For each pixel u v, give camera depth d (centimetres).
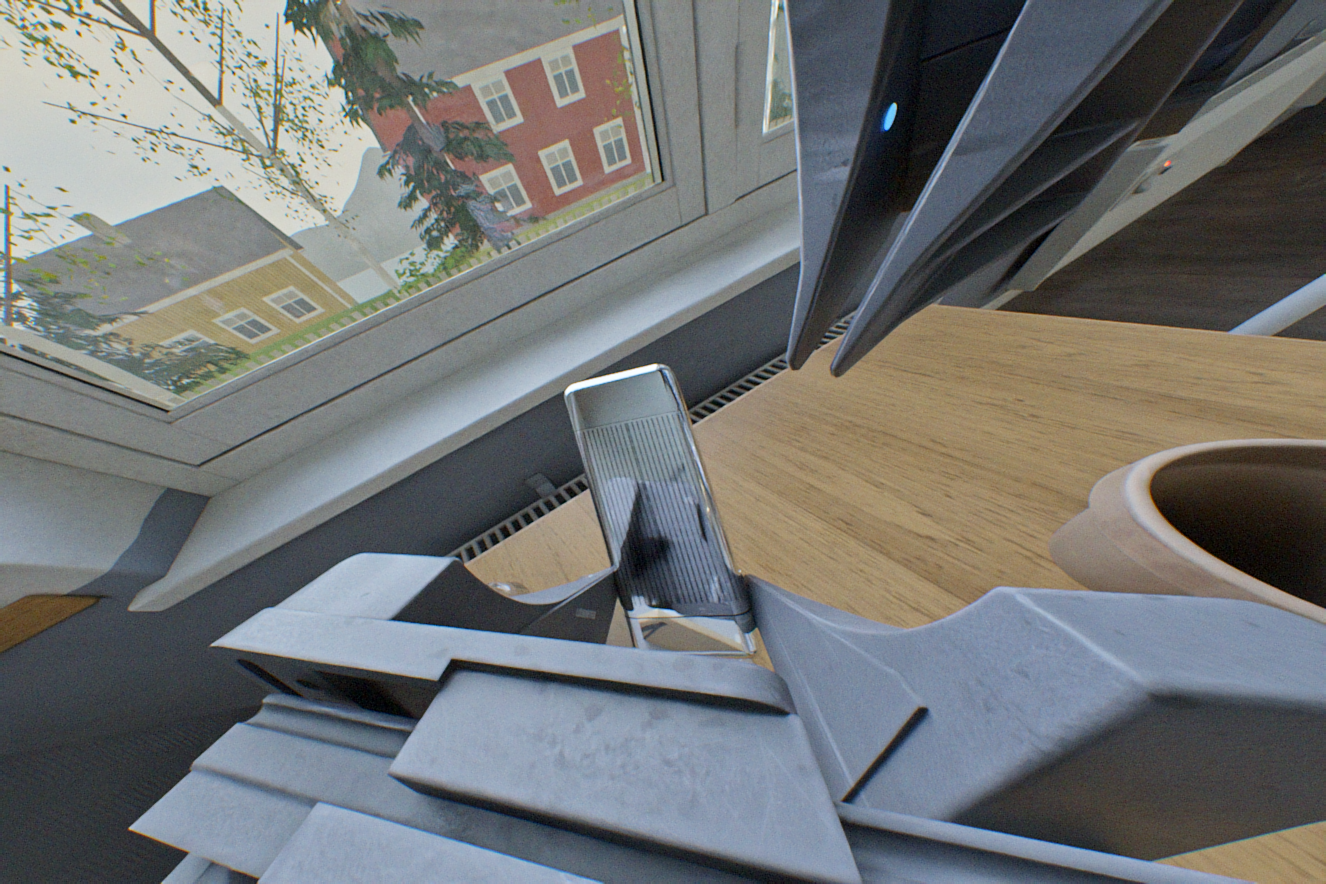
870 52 5.9
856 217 8.4
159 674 39.3
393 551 45.4
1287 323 30.7
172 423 34.0
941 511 22.5
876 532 22.8
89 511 30.4
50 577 26.2
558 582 27.4
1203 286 102.2
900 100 6.9
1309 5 74.7
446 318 40.3
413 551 47.7
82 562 27.3
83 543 28.3
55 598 27.0
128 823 38.4
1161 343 26.2
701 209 47.6
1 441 28.5
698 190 45.3
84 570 27.2
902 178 9.4
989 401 27.2
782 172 50.2
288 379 36.4
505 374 39.8
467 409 36.2
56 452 30.8
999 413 26.2
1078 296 114.6
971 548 20.5
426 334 40.4
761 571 23.2
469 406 36.6
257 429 38.3
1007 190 7.4
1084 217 81.1
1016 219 8.7
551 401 40.7
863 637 5.2
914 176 9.5
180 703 45.0
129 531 31.5
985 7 6.0
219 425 36.1
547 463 49.2
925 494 23.6
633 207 42.5
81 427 30.7
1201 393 22.7
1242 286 98.1
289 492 35.1
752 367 60.7
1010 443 24.3
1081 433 23.3
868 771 5.3
